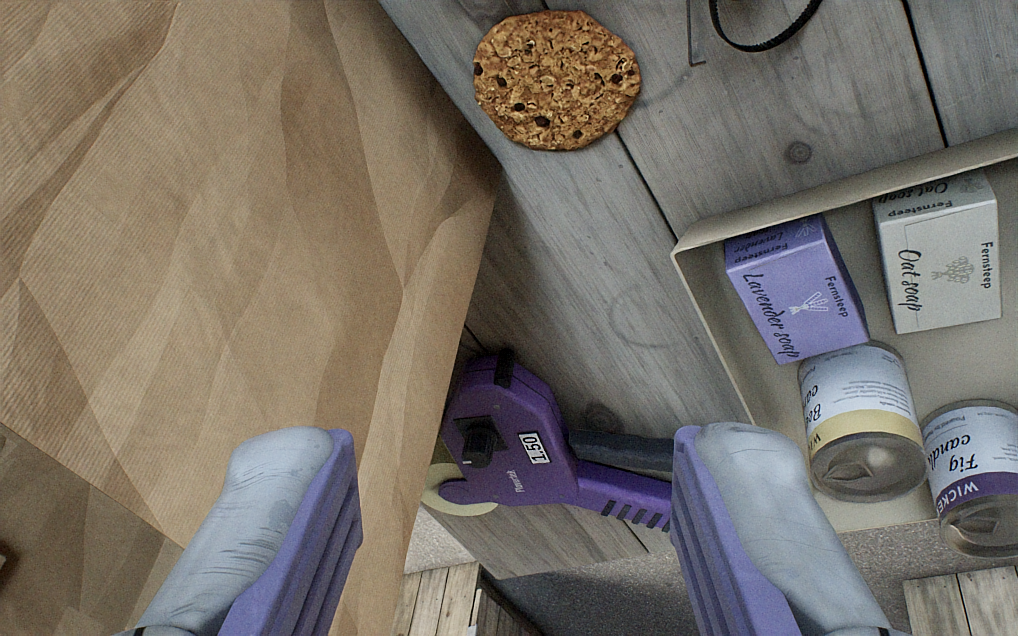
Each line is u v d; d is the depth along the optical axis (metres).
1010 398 0.577
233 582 0.076
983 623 2.234
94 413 0.235
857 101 0.448
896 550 2.318
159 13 0.306
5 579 0.371
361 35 0.418
